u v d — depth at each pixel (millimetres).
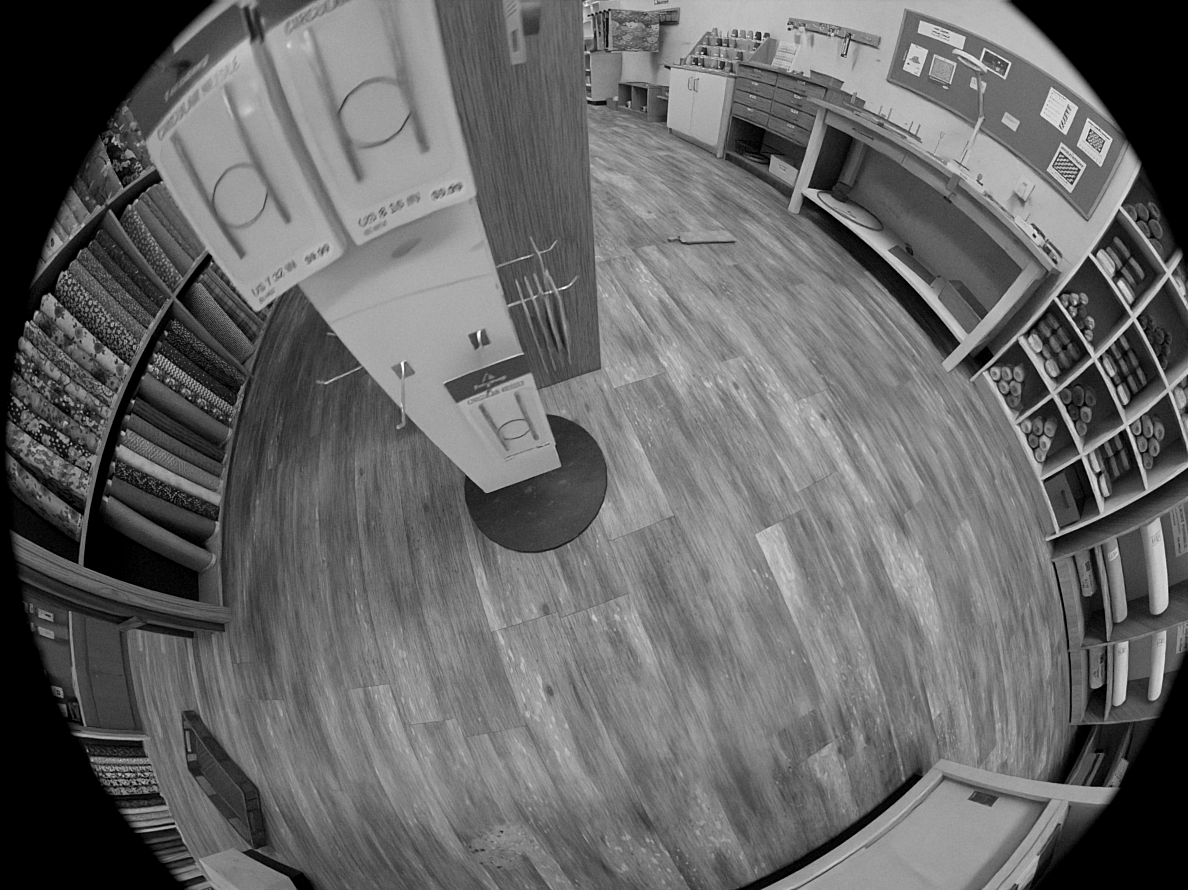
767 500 879
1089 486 523
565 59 279
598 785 582
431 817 499
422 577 800
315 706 603
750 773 575
